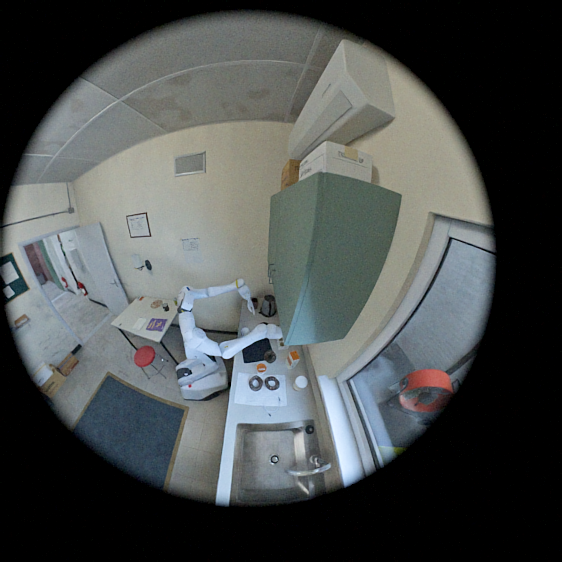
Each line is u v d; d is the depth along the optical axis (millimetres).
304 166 472
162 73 259
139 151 965
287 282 550
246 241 1362
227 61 269
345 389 424
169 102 503
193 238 1373
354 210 279
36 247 1707
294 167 649
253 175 1095
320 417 433
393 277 293
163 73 261
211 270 1528
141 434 495
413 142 141
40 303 591
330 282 371
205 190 1165
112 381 906
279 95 528
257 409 548
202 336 659
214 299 1716
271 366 839
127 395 834
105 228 1351
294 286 450
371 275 355
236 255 1433
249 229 1309
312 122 423
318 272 358
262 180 1110
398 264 276
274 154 1003
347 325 461
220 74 353
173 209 1247
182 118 726
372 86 124
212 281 1593
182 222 1304
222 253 1431
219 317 1864
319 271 356
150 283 1687
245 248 1395
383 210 267
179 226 1323
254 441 412
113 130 549
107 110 330
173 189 1161
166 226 1327
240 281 1167
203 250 1427
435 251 170
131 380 1037
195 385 989
